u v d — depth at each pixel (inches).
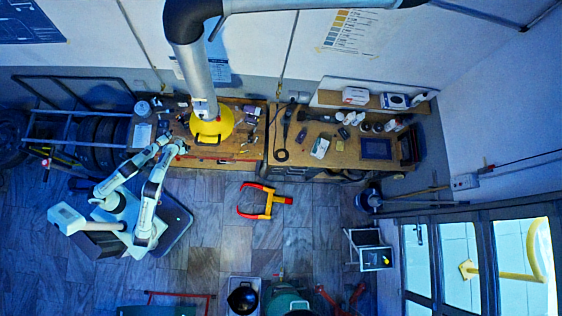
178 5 28.36
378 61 68.50
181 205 111.06
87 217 103.66
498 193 57.61
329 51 65.02
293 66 72.40
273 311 79.68
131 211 70.55
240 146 88.13
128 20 53.22
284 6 31.40
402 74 73.80
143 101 85.10
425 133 89.05
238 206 114.16
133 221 69.80
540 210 44.55
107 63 70.45
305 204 118.20
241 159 91.44
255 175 119.45
